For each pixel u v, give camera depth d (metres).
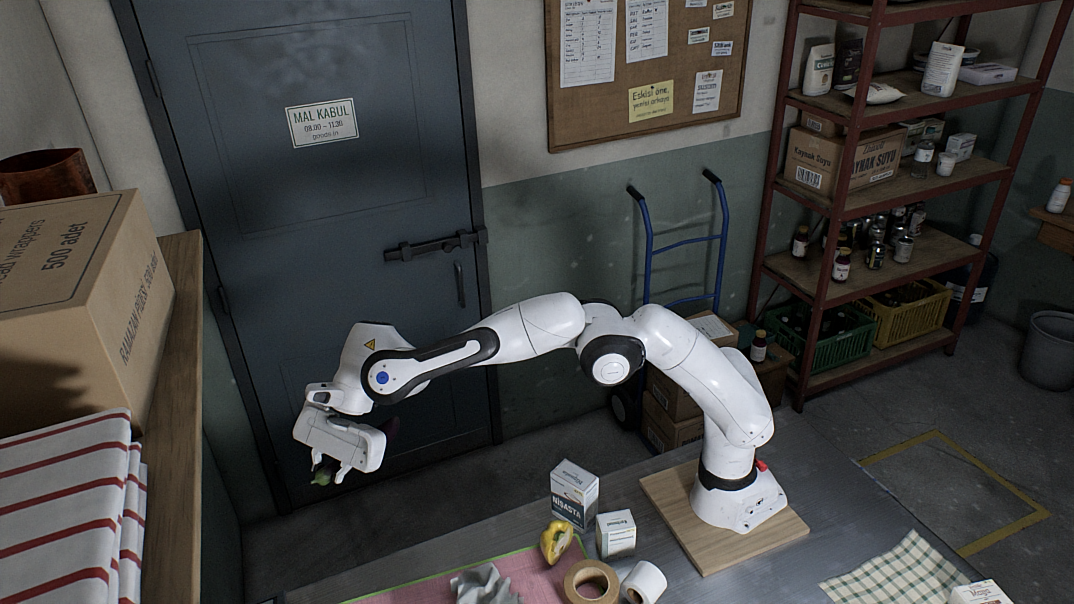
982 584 1.342
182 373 0.808
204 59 1.883
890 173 2.821
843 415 3.077
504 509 2.694
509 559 1.485
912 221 3.237
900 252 3.015
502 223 2.515
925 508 2.619
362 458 1.283
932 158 3.030
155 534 0.607
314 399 1.283
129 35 1.786
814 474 1.662
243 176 2.064
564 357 2.942
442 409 2.788
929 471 2.776
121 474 0.557
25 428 0.671
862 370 3.153
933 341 3.302
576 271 2.755
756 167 2.893
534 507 1.609
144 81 1.846
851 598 1.377
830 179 2.677
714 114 2.662
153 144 1.936
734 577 1.428
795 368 3.126
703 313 2.829
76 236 0.763
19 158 0.954
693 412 2.737
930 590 1.387
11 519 0.510
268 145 2.053
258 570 2.494
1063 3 2.599
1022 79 2.745
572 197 2.587
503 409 2.937
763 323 3.378
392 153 2.218
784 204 3.061
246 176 2.068
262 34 1.910
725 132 2.741
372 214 2.286
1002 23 3.098
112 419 0.609
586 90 2.392
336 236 2.270
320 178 2.161
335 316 2.402
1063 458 2.814
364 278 2.380
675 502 1.586
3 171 0.936
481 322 1.268
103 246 0.739
